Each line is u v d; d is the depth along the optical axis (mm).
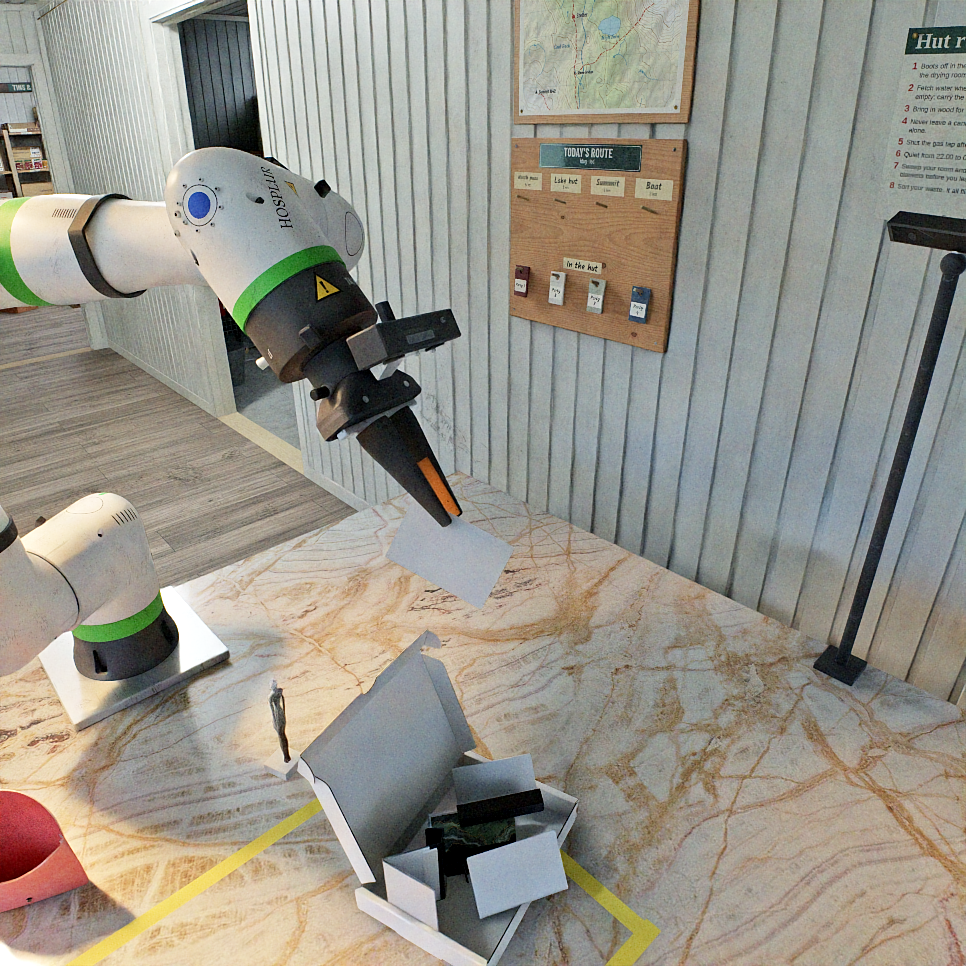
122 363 4939
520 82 1636
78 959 655
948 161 1061
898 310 1194
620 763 882
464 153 1862
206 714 959
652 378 1639
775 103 1235
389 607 1180
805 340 1337
